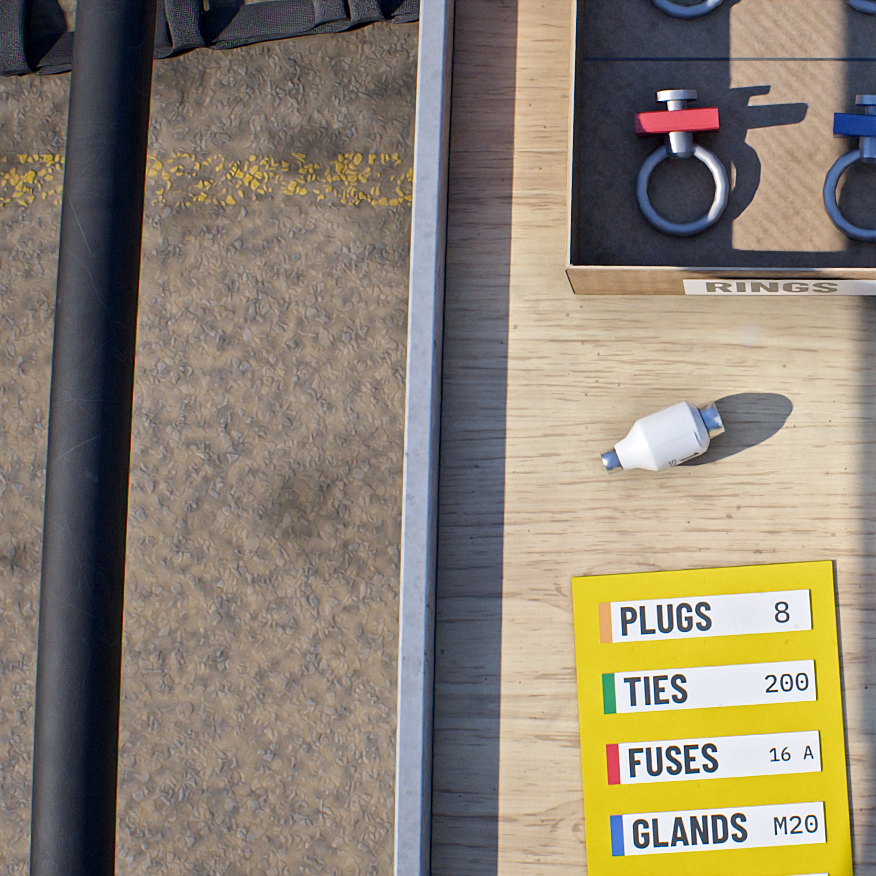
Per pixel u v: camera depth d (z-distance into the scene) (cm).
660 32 103.0
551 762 97.6
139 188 83.2
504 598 98.9
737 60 102.7
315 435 181.1
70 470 80.3
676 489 99.7
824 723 97.8
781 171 101.9
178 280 183.4
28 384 181.9
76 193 82.2
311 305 183.0
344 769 176.5
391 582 179.1
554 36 103.4
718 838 96.9
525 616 98.8
